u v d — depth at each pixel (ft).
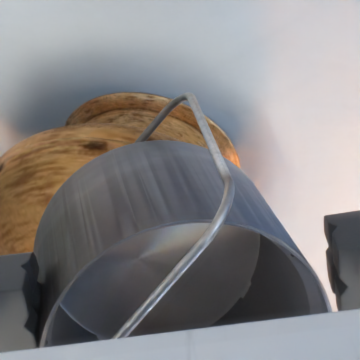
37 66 1.427
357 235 0.570
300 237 1.633
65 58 1.400
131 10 1.296
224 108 1.414
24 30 1.371
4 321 0.576
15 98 1.497
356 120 1.375
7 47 1.407
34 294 0.615
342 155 1.442
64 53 1.392
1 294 0.567
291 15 1.243
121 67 1.390
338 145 1.426
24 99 1.495
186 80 1.383
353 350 0.421
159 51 1.347
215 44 1.314
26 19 1.352
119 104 1.439
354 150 1.427
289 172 1.500
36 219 1.241
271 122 1.416
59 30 1.356
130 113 1.434
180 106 1.421
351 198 1.519
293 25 1.256
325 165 1.468
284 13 1.243
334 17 1.231
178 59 1.352
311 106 1.371
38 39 1.380
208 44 1.316
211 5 1.259
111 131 1.252
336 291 0.591
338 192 1.514
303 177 1.503
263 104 1.389
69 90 1.455
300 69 1.317
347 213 0.598
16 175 1.269
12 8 1.341
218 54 1.328
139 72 1.390
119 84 1.420
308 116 1.389
